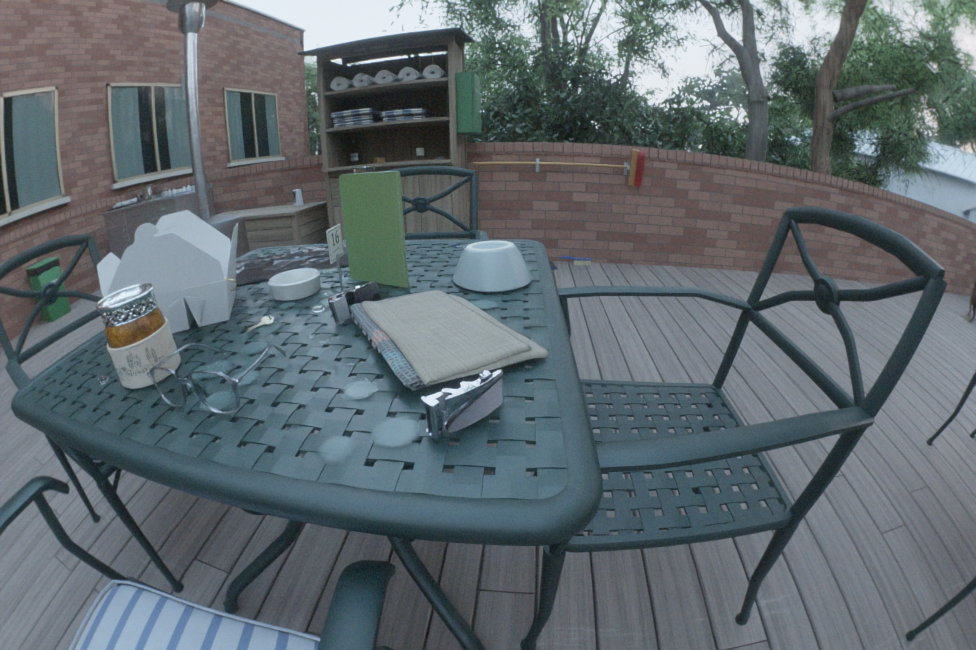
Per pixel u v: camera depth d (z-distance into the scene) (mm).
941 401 1226
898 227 2805
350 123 2721
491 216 3390
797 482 1042
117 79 3308
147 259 474
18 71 1637
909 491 844
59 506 812
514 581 864
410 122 2664
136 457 282
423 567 749
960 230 2567
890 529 744
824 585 677
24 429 1110
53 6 1685
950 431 1018
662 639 675
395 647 692
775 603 683
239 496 268
